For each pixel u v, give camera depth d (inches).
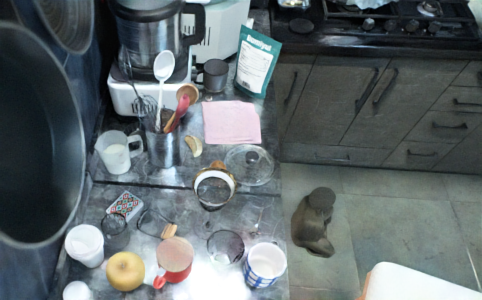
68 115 22.09
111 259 33.02
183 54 40.71
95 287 34.78
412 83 58.55
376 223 75.74
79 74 35.96
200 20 37.71
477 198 78.40
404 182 80.96
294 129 70.75
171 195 40.07
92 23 23.63
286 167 83.79
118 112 44.02
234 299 33.89
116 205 38.68
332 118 67.14
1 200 17.62
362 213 77.05
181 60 40.26
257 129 44.67
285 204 78.62
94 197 40.14
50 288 32.42
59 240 34.08
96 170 42.08
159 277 31.87
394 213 76.89
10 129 18.31
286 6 55.49
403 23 54.38
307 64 57.41
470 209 77.02
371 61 55.76
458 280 69.04
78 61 35.38
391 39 52.94
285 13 56.87
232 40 49.24
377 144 72.11
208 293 34.24
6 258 24.44
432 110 63.16
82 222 38.31
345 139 71.78
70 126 22.40
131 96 41.22
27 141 19.77
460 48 51.56
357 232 74.75
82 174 22.76
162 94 40.57
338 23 54.71
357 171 82.79
